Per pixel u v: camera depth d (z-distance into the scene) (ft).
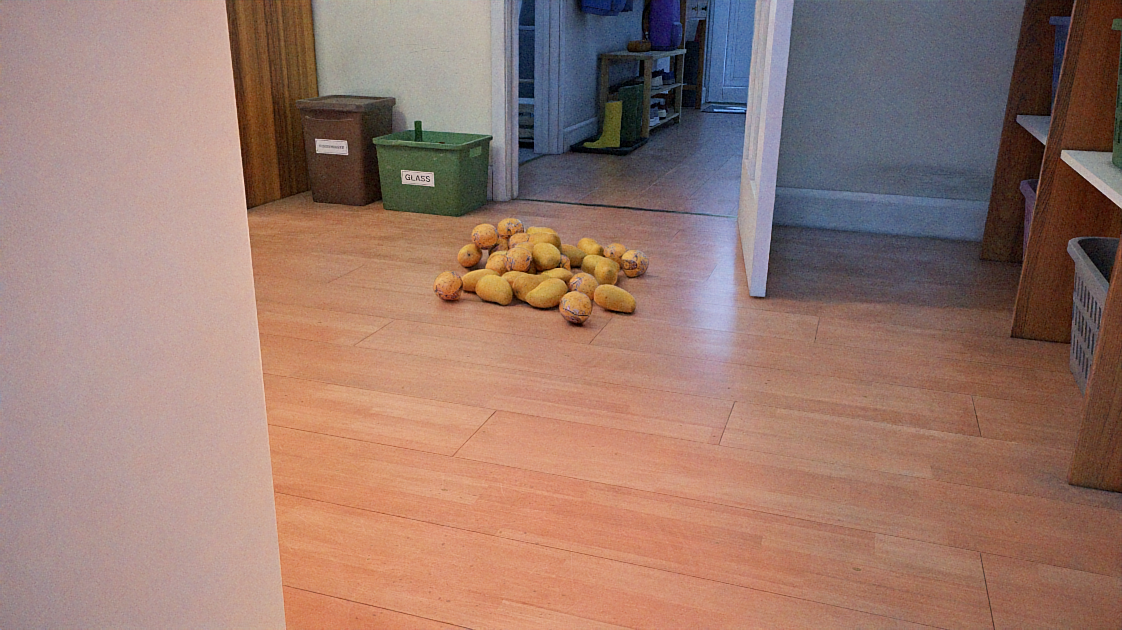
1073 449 4.859
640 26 19.723
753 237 7.879
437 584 3.938
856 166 10.189
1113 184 5.262
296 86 11.552
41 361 1.029
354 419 5.477
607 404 5.744
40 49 0.982
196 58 1.204
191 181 1.221
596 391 5.935
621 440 5.270
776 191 10.508
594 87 16.996
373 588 3.905
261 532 1.469
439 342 6.746
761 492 4.734
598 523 4.421
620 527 4.391
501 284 7.566
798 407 5.753
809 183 10.403
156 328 1.191
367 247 9.328
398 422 5.448
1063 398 5.970
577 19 15.574
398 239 9.668
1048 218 6.729
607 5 15.132
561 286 7.533
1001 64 9.450
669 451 5.151
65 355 1.059
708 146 16.575
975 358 6.626
